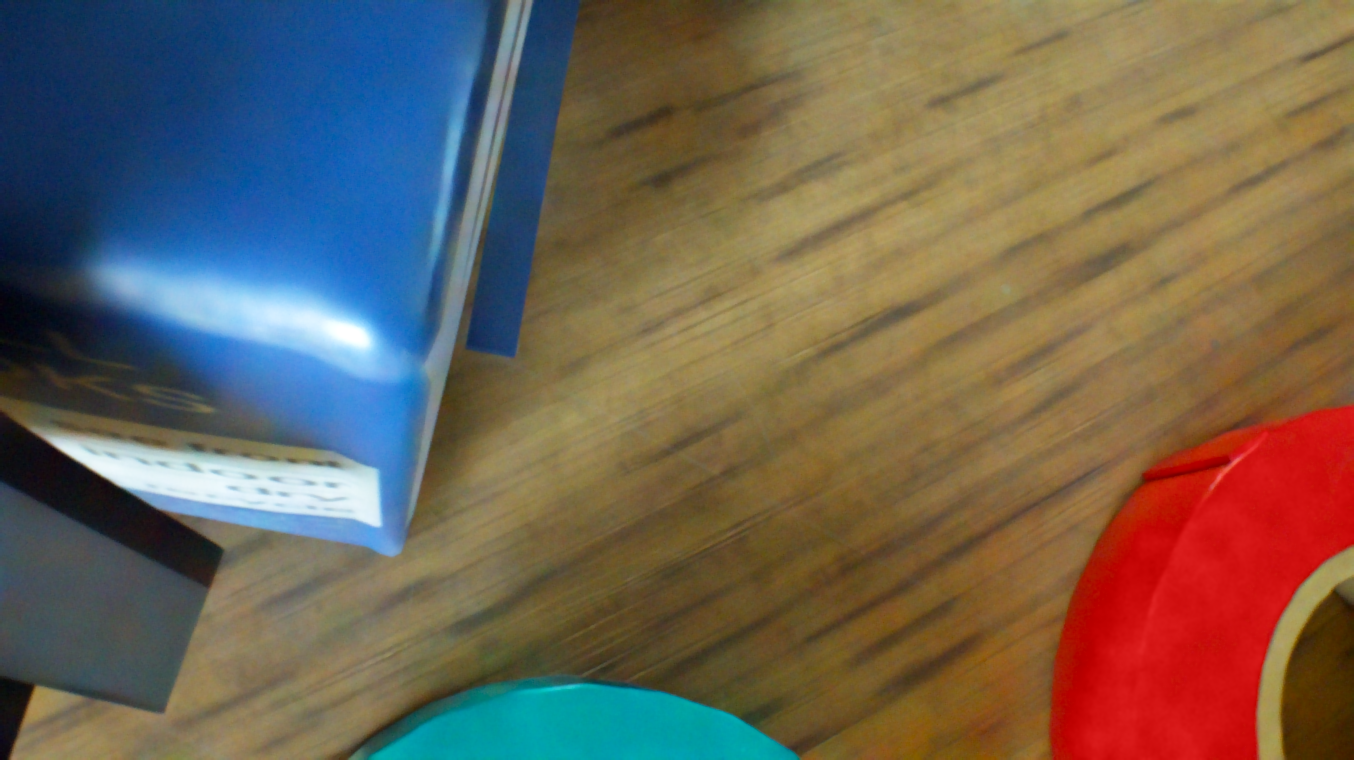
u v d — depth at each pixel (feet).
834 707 0.431
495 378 0.428
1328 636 0.479
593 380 0.435
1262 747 0.398
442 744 0.346
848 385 0.454
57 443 0.185
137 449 0.176
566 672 0.414
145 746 0.381
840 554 0.441
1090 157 0.494
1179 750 0.393
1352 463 0.428
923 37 0.488
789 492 0.442
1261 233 0.507
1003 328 0.471
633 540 0.427
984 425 0.462
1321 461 0.425
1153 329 0.486
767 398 0.446
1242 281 0.500
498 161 0.442
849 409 0.452
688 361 0.443
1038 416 0.468
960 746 0.437
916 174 0.476
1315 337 0.504
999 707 0.443
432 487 0.417
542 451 0.427
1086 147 0.495
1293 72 0.529
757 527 0.437
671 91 0.461
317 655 0.399
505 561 0.417
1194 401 0.484
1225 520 0.412
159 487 0.232
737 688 0.425
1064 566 0.459
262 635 0.396
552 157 0.447
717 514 0.435
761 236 0.457
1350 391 0.503
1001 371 0.468
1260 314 0.499
